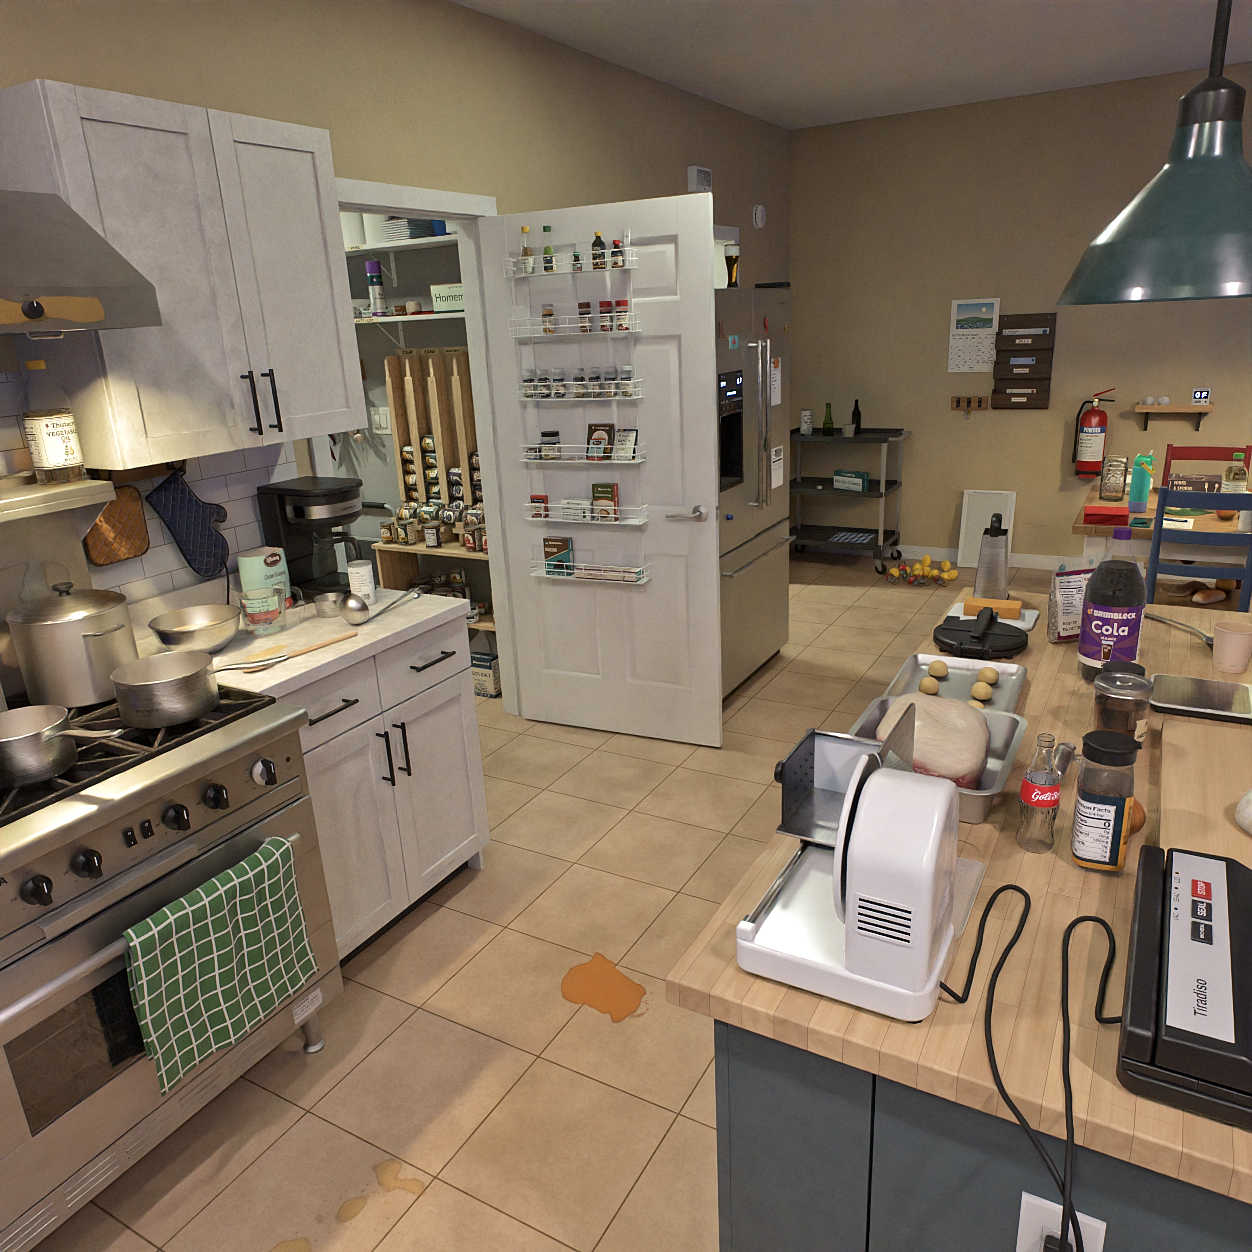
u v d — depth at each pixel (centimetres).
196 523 255.9
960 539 614.3
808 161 600.3
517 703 418.9
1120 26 404.1
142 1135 184.5
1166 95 501.1
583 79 400.9
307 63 279.5
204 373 226.0
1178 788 143.4
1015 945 115.6
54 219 187.3
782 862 135.5
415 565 473.5
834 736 135.0
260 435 240.9
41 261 175.0
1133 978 97.8
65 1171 170.9
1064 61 460.1
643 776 359.8
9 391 218.8
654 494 356.0
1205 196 95.5
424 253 418.9
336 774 239.1
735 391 380.2
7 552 213.6
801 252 619.2
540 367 359.8
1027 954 113.9
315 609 271.4
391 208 314.9
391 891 261.2
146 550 247.8
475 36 340.4
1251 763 149.6
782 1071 112.4
